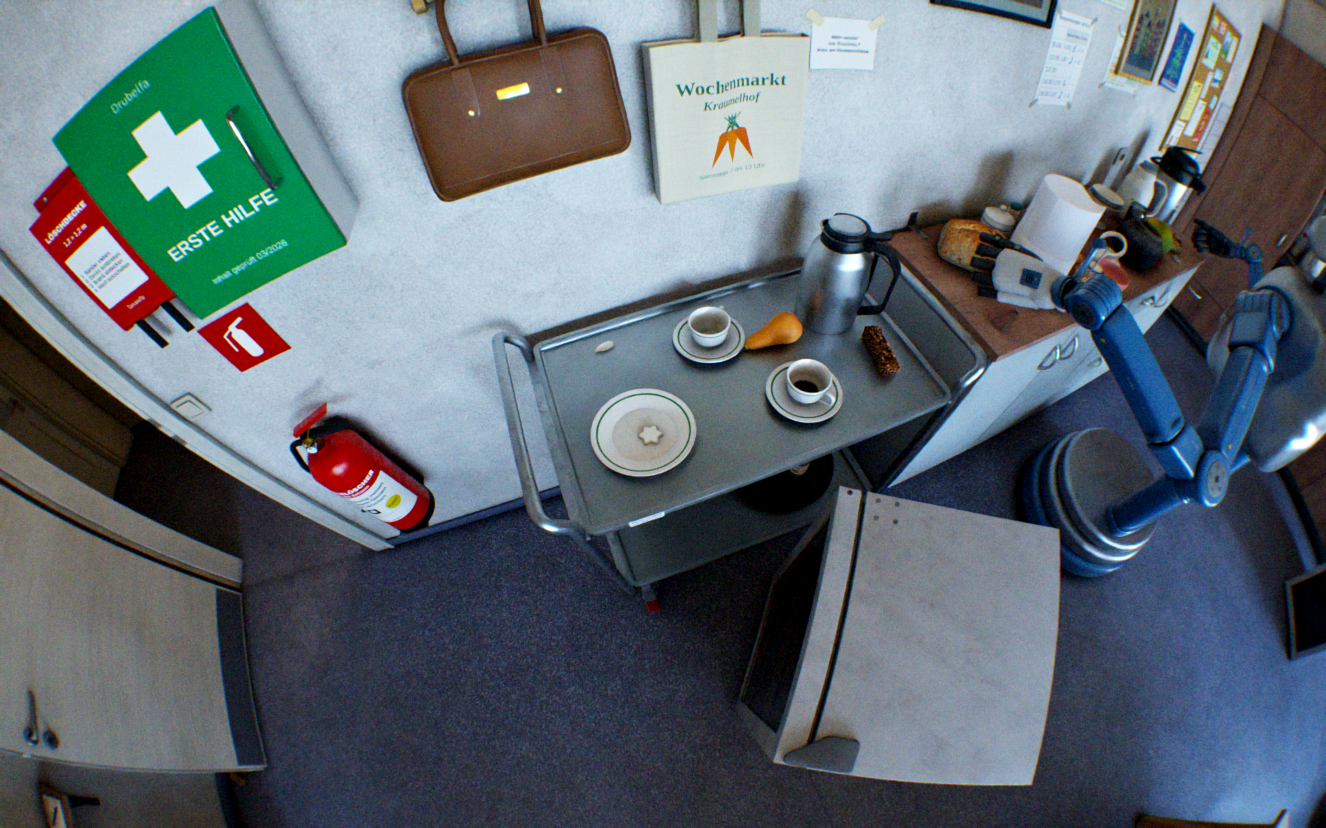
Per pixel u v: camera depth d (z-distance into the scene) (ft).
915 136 2.774
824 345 3.062
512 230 2.602
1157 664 3.197
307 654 4.654
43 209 1.006
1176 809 1.835
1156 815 1.953
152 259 1.374
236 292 1.748
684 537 4.240
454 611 4.940
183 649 3.550
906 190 3.229
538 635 4.730
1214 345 2.118
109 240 1.337
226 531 5.753
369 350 2.938
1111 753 2.796
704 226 3.036
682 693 4.256
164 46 0.750
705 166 2.407
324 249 1.805
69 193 1.010
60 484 2.598
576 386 3.081
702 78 1.945
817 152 2.736
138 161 1.022
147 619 3.220
